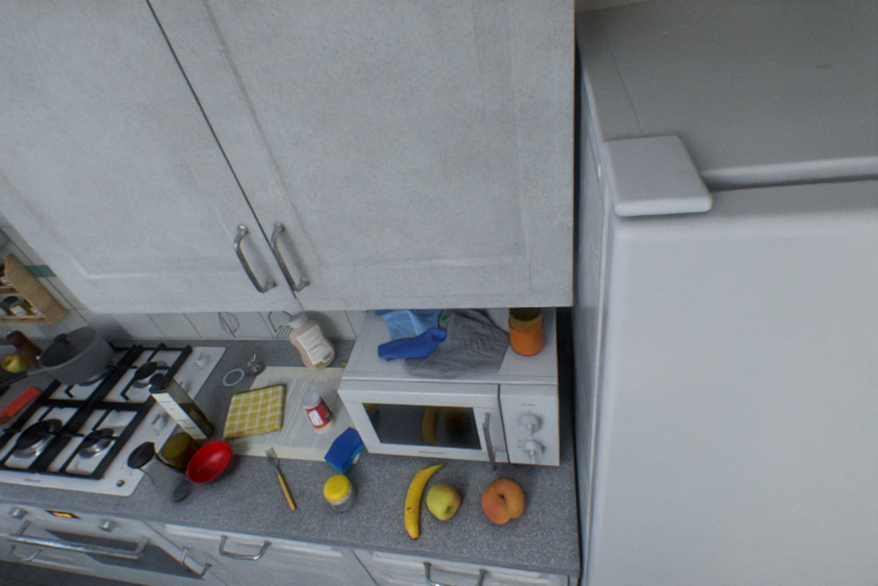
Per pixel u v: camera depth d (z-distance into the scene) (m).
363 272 0.855
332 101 0.650
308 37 0.598
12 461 1.364
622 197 0.315
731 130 0.380
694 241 0.309
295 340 1.342
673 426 0.441
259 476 1.172
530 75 0.580
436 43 0.576
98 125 0.746
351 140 0.684
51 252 0.978
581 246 0.676
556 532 0.941
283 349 1.514
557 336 1.317
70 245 0.959
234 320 1.445
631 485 0.525
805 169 0.327
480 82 0.597
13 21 0.656
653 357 0.386
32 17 0.647
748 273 0.317
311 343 1.359
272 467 1.185
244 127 0.700
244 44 0.621
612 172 0.344
